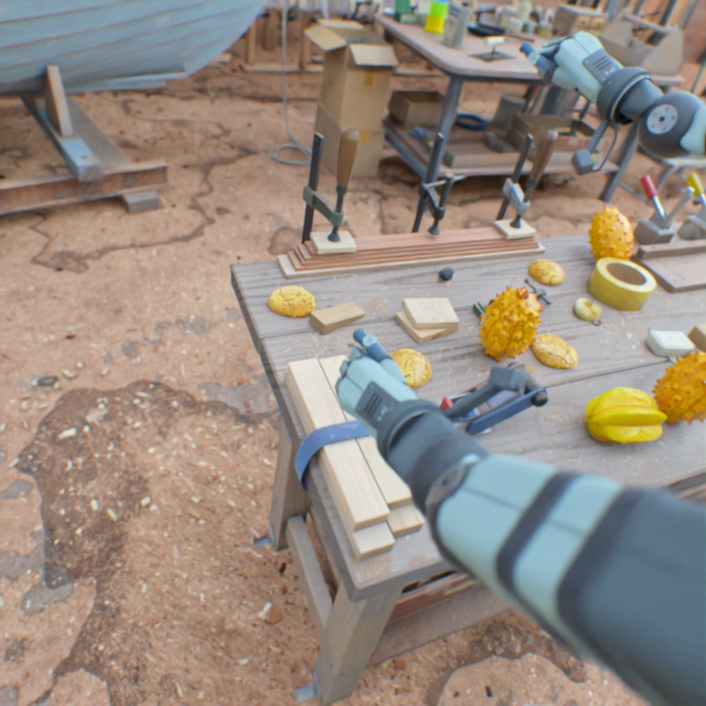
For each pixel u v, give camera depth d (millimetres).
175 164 2884
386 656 1077
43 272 2077
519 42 2980
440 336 884
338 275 968
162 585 1282
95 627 1204
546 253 1149
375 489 600
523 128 3139
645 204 3472
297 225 2632
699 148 582
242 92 3882
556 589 206
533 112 4526
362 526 577
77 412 1622
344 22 3048
